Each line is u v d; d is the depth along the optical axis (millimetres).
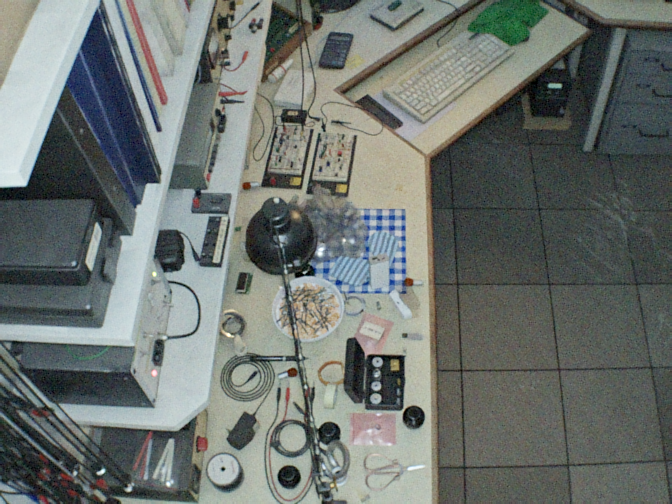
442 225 2781
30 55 699
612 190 2837
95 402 1161
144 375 1123
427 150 2121
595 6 2343
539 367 2429
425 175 1952
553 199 2825
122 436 1473
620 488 2169
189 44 1220
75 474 1170
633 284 2591
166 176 1057
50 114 669
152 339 1171
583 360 2433
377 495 1480
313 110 2110
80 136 808
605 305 2547
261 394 1620
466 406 2368
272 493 1490
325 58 2212
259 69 1641
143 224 1006
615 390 2361
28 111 651
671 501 2128
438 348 2493
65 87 761
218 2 1564
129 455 1449
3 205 905
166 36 1145
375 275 1711
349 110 2103
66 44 704
